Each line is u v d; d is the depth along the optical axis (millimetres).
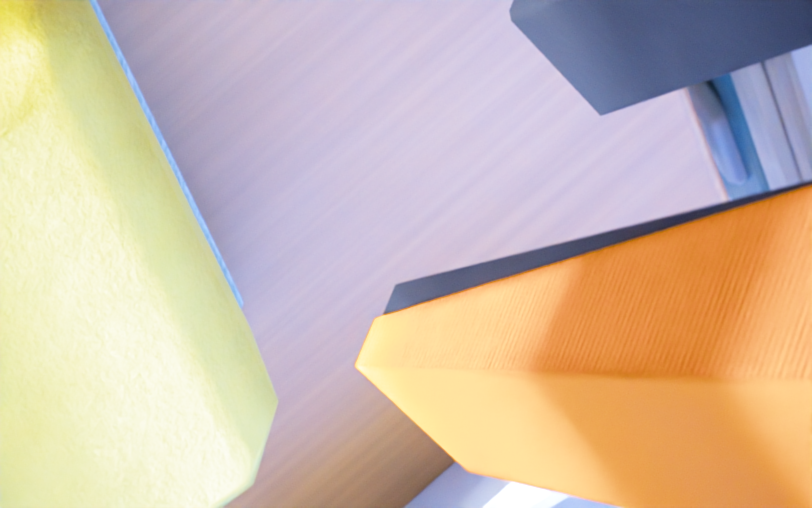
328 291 263
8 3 199
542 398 79
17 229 202
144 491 222
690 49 93
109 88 205
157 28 237
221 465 224
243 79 244
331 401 271
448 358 84
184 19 238
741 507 74
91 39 203
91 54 203
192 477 224
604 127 267
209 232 252
